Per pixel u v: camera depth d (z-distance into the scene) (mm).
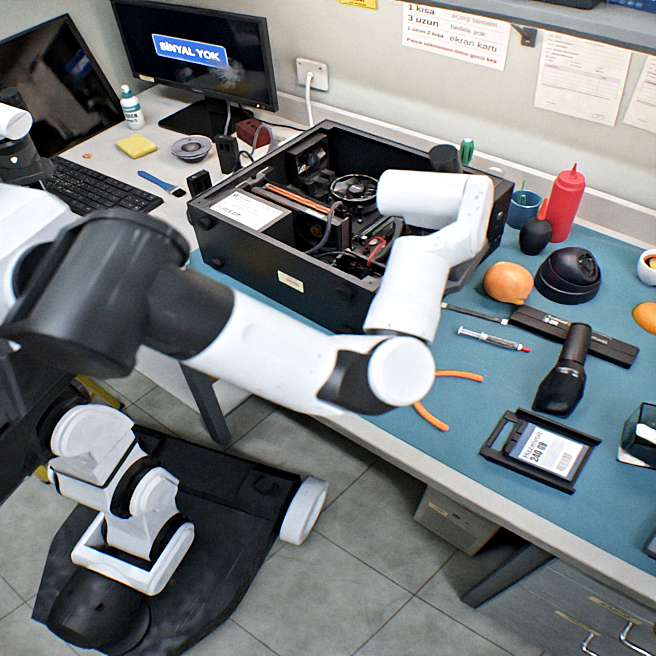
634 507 733
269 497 1439
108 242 523
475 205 683
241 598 1374
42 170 1297
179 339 531
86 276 503
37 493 1734
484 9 785
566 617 927
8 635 1398
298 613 1367
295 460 1713
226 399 1699
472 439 867
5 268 565
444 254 680
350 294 928
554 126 1117
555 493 776
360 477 1640
